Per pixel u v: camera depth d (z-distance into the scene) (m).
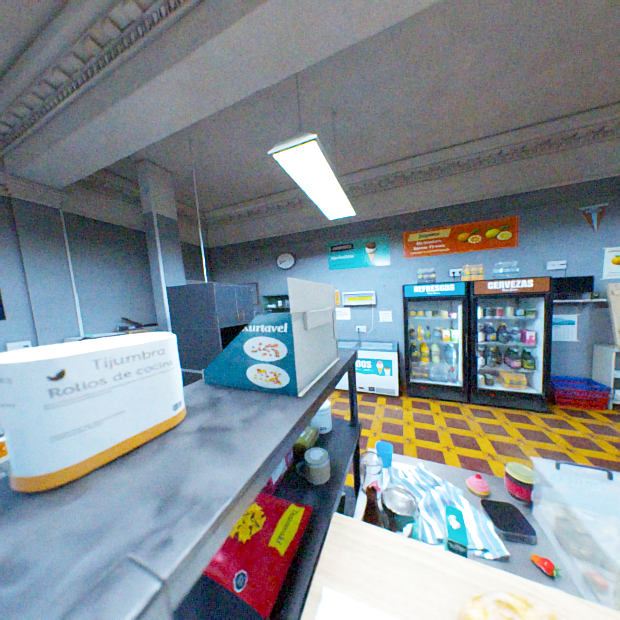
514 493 0.686
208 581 0.430
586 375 2.564
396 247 3.190
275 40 1.150
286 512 0.532
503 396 2.408
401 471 0.796
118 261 3.098
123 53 1.365
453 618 0.323
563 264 2.473
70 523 0.223
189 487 0.262
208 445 0.338
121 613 0.154
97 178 2.815
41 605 0.162
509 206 2.659
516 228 2.651
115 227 3.078
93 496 0.254
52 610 0.159
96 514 0.232
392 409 2.525
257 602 0.381
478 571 0.376
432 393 2.681
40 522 0.226
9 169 2.178
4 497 0.258
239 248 4.262
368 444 1.936
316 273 3.710
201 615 0.383
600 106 2.178
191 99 1.460
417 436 2.020
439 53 1.644
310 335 0.581
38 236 2.395
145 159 2.677
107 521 0.224
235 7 1.065
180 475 0.281
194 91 1.406
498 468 1.613
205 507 0.235
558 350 2.634
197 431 0.377
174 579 0.181
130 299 3.221
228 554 0.443
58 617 0.155
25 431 0.253
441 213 2.933
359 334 3.544
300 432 0.406
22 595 0.168
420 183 2.987
